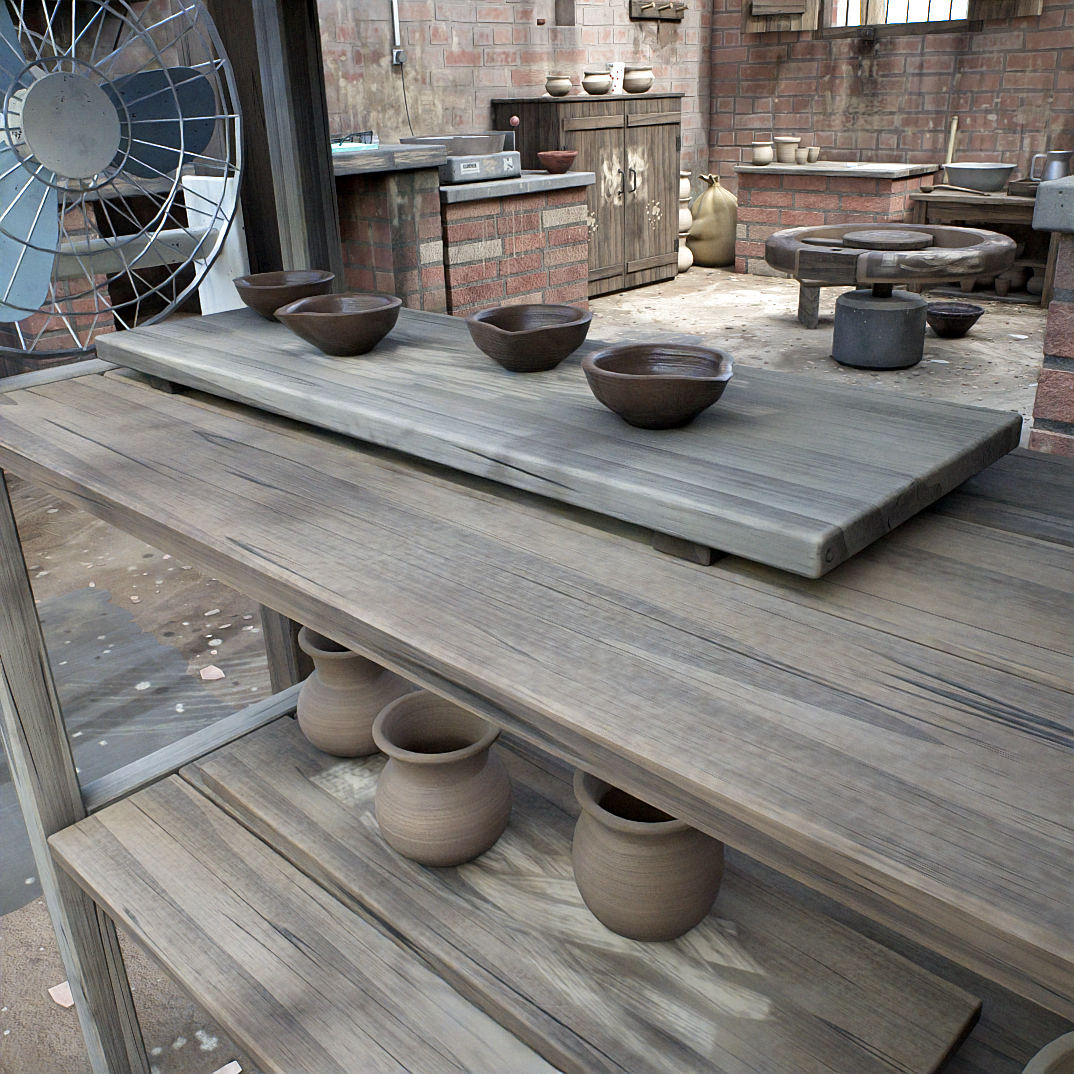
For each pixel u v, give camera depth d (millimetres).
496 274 4243
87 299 3028
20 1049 1161
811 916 699
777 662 366
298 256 908
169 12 3671
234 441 618
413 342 699
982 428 495
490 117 4862
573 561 448
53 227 884
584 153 4778
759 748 319
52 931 1327
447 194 3920
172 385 716
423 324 751
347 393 586
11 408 700
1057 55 4751
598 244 5002
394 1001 686
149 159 951
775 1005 633
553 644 382
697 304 4923
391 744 717
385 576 440
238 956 725
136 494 540
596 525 484
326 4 4106
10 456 629
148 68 3666
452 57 4615
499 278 4264
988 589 412
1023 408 3259
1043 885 261
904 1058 595
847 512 404
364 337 651
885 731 325
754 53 5752
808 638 381
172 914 764
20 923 1341
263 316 774
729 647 376
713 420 519
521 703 356
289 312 662
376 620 406
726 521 409
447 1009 678
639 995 643
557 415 534
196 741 968
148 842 840
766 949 674
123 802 888
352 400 572
